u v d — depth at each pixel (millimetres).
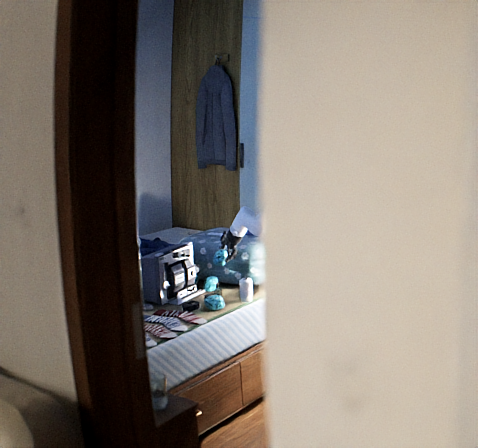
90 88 1523
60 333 1673
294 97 780
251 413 3514
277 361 869
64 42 1446
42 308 1684
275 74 783
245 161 4756
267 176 816
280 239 828
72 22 1431
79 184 1545
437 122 726
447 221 746
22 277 1696
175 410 2320
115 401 1738
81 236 1575
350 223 788
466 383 819
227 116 4523
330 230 800
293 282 834
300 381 863
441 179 738
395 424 825
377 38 729
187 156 4829
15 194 1640
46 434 1456
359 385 832
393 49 725
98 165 1593
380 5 719
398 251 774
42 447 1438
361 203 778
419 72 721
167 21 4599
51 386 1745
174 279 3404
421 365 795
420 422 812
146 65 4504
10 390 1503
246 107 4670
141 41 4410
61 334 1672
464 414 827
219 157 4622
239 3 4411
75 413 1725
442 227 750
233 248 3463
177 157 4866
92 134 1557
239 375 3406
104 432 1704
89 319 1629
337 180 783
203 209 4870
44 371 1743
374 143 757
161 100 4708
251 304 3521
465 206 744
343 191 783
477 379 853
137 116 4520
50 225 1601
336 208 791
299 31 760
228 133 4547
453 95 713
